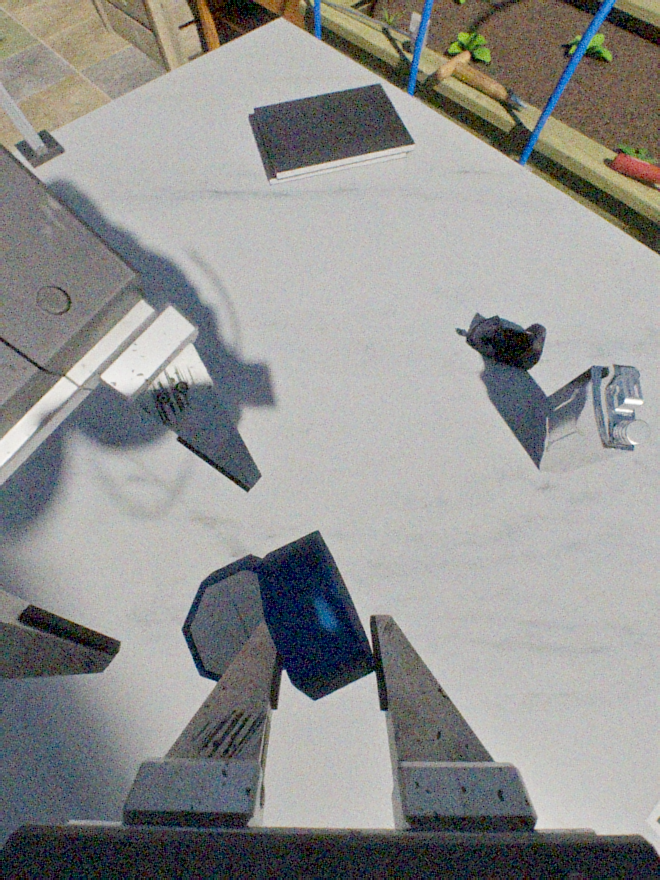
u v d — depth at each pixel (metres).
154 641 0.327
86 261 0.077
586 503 0.361
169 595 0.340
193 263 0.470
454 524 0.357
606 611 0.329
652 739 0.296
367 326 0.433
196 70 0.611
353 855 0.061
